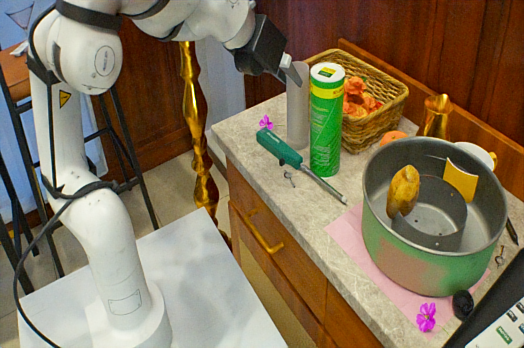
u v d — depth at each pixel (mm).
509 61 724
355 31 1096
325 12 1184
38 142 577
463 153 714
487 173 672
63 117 581
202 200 1577
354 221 741
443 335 564
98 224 542
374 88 980
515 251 656
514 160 730
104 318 672
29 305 791
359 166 852
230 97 2126
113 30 474
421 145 753
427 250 560
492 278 623
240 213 1044
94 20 449
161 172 2453
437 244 680
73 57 450
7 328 1711
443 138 777
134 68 2182
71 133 600
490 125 804
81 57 451
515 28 693
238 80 1976
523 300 560
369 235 663
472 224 704
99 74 470
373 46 1052
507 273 610
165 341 689
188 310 771
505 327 533
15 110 1360
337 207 771
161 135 2445
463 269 573
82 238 555
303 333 902
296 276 851
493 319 564
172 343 716
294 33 1358
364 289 636
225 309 768
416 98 918
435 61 888
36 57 480
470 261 566
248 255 1079
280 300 968
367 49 1076
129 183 1771
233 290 798
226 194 2274
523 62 699
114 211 555
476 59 786
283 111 1022
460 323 574
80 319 765
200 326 745
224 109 2262
